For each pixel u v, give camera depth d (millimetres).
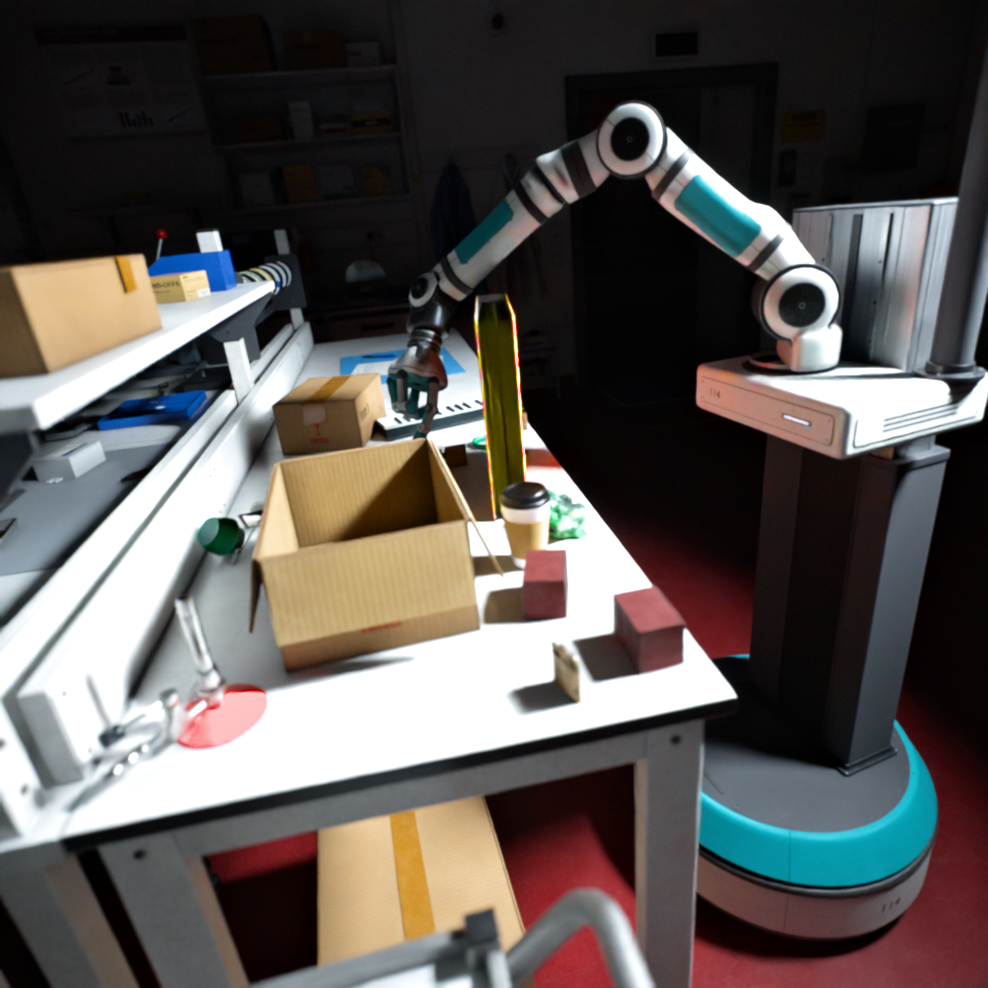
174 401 1856
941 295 888
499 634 725
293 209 4371
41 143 3988
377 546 657
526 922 1305
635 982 395
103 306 644
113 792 559
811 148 4850
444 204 4441
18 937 1374
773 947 1222
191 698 667
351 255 4544
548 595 731
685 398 4630
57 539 1067
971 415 925
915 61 4757
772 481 1287
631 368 5613
